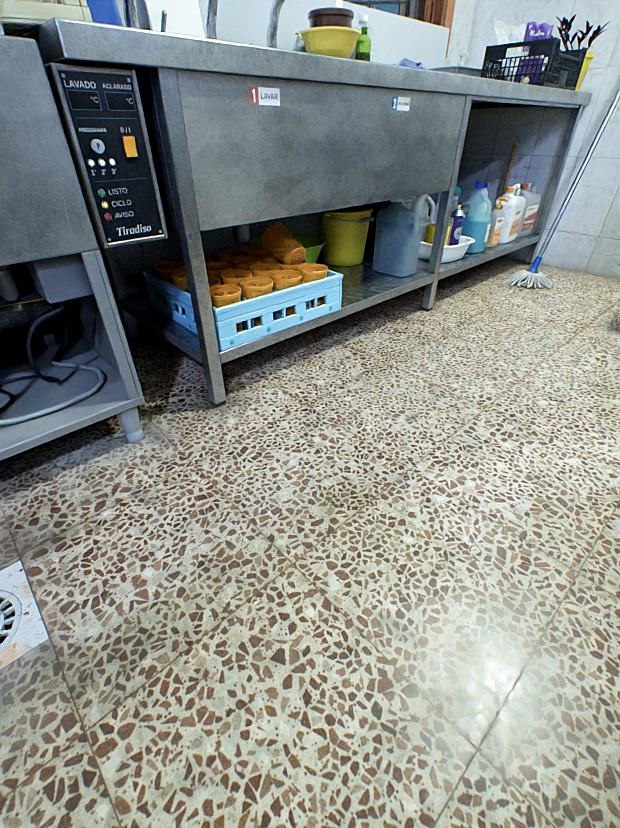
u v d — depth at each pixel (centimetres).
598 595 74.1
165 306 136.0
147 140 81.1
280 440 110.9
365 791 52.2
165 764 54.5
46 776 53.5
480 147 253.3
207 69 80.8
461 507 91.3
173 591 74.8
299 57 92.6
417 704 60.1
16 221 70.6
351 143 115.6
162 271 133.5
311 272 130.4
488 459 104.5
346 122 111.3
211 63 80.8
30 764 54.5
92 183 78.2
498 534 85.2
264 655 65.7
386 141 124.5
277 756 55.1
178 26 129.8
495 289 214.5
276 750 55.7
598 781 53.0
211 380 117.7
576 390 131.9
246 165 96.9
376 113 117.1
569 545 82.9
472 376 139.4
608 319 180.7
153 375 140.2
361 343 160.9
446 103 135.7
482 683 62.4
